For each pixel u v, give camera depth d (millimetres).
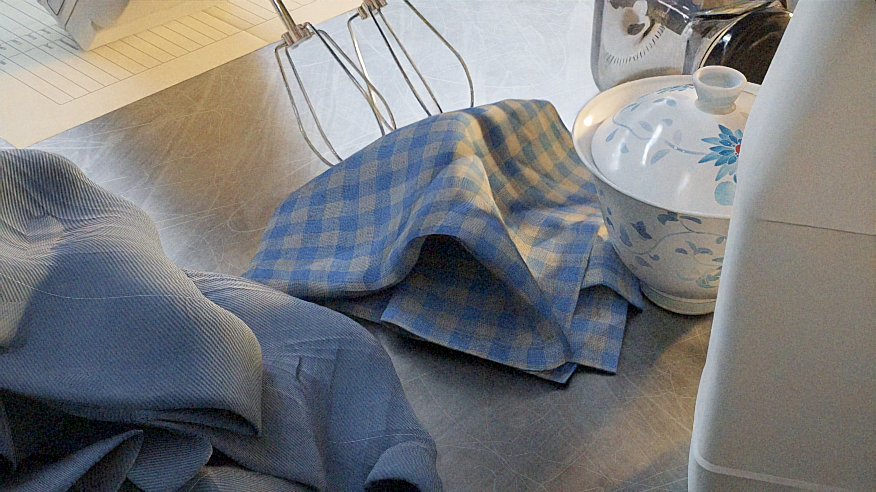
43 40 685
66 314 391
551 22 713
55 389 370
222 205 564
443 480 435
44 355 381
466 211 482
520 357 479
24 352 380
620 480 436
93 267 400
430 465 410
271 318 450
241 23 705
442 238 527
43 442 401
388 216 517
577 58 680
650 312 509
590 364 479
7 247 418
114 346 383
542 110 580
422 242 485
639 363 485
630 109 487
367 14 597
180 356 378
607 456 445
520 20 714
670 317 507
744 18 573
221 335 384
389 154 531
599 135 489
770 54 583
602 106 506
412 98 643
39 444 401
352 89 649
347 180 535
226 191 573
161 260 407
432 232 476
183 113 627
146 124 618
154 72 659
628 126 477
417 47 687
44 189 444
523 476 437
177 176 582
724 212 451
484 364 483
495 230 481
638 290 516
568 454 446
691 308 504
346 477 416
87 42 664
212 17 711
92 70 660
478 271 513
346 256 514
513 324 491
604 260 513
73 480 355
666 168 458
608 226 491
